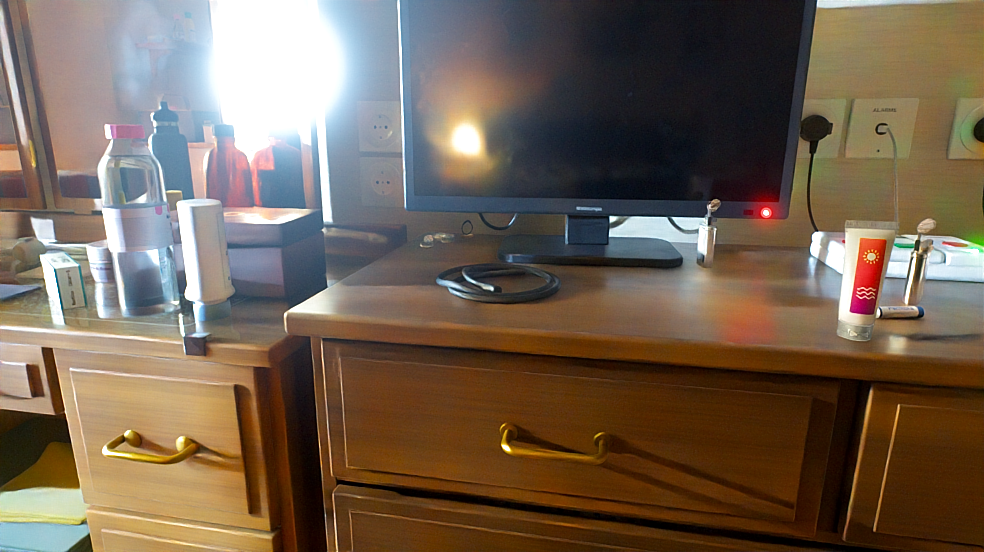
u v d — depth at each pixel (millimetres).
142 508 649
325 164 961
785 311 533
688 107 702
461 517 551
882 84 775
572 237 776
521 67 715
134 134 595
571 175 740
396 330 507
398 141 919
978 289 610
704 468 487
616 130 719
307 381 649
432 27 716
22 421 1007
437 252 783
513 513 545
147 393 601
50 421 991
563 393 495
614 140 723
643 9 681
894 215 811
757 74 683
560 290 600
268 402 601
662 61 693
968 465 443
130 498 649
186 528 643
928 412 440
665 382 478
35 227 1074
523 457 518
